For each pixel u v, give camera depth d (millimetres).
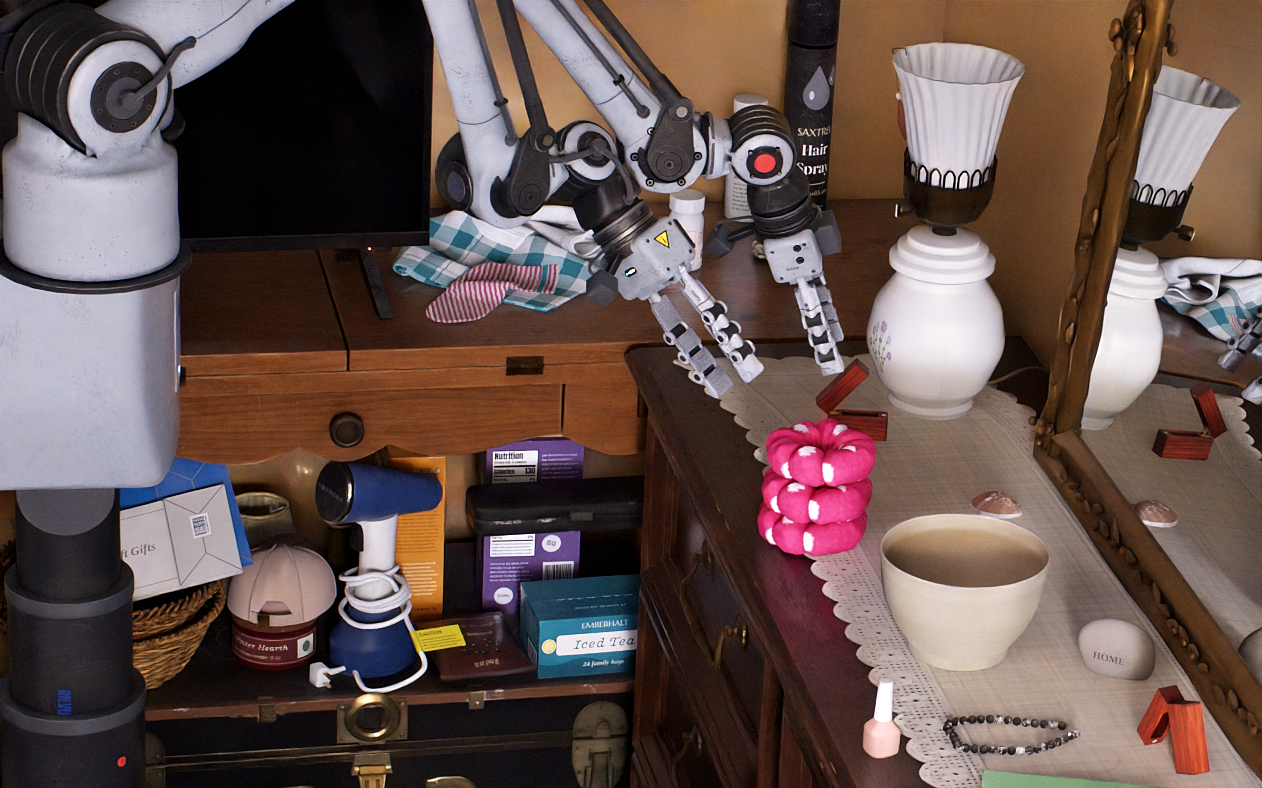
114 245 3071
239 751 4153
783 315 4149
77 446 3217
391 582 4185
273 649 4194
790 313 4156
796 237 3637
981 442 3847
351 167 4040
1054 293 4094
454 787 4247
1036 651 3406
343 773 4203
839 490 3533
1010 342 4119
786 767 3412
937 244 3822
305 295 4081
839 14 4349
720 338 3502
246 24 3130
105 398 3182
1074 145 4001
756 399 3904
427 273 4143
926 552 3423
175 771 4140
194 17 3084
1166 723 3242
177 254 3149
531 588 4293
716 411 3866
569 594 4287
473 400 4039
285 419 3984
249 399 3962
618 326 4076
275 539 4345
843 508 3527
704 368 3557
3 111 3235
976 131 3754
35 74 3032
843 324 4139
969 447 3832
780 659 3366
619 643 4265
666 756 4048
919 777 3165
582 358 4029
